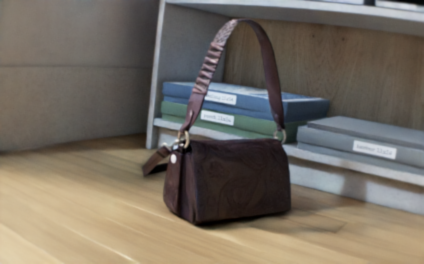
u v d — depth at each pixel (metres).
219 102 1.210
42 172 0.981
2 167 0.974
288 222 0.853
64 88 1.223
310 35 1.400
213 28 1.486
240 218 0.850
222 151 0.821
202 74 0.797
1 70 1.038
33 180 0.916
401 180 0.960
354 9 0.982
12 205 0.759
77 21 1.223
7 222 0.683
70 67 1.227
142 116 1.518
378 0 0.965
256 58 1.511
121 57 1.398
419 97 1.233
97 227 0.726
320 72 1.395
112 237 0.696
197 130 1.246
